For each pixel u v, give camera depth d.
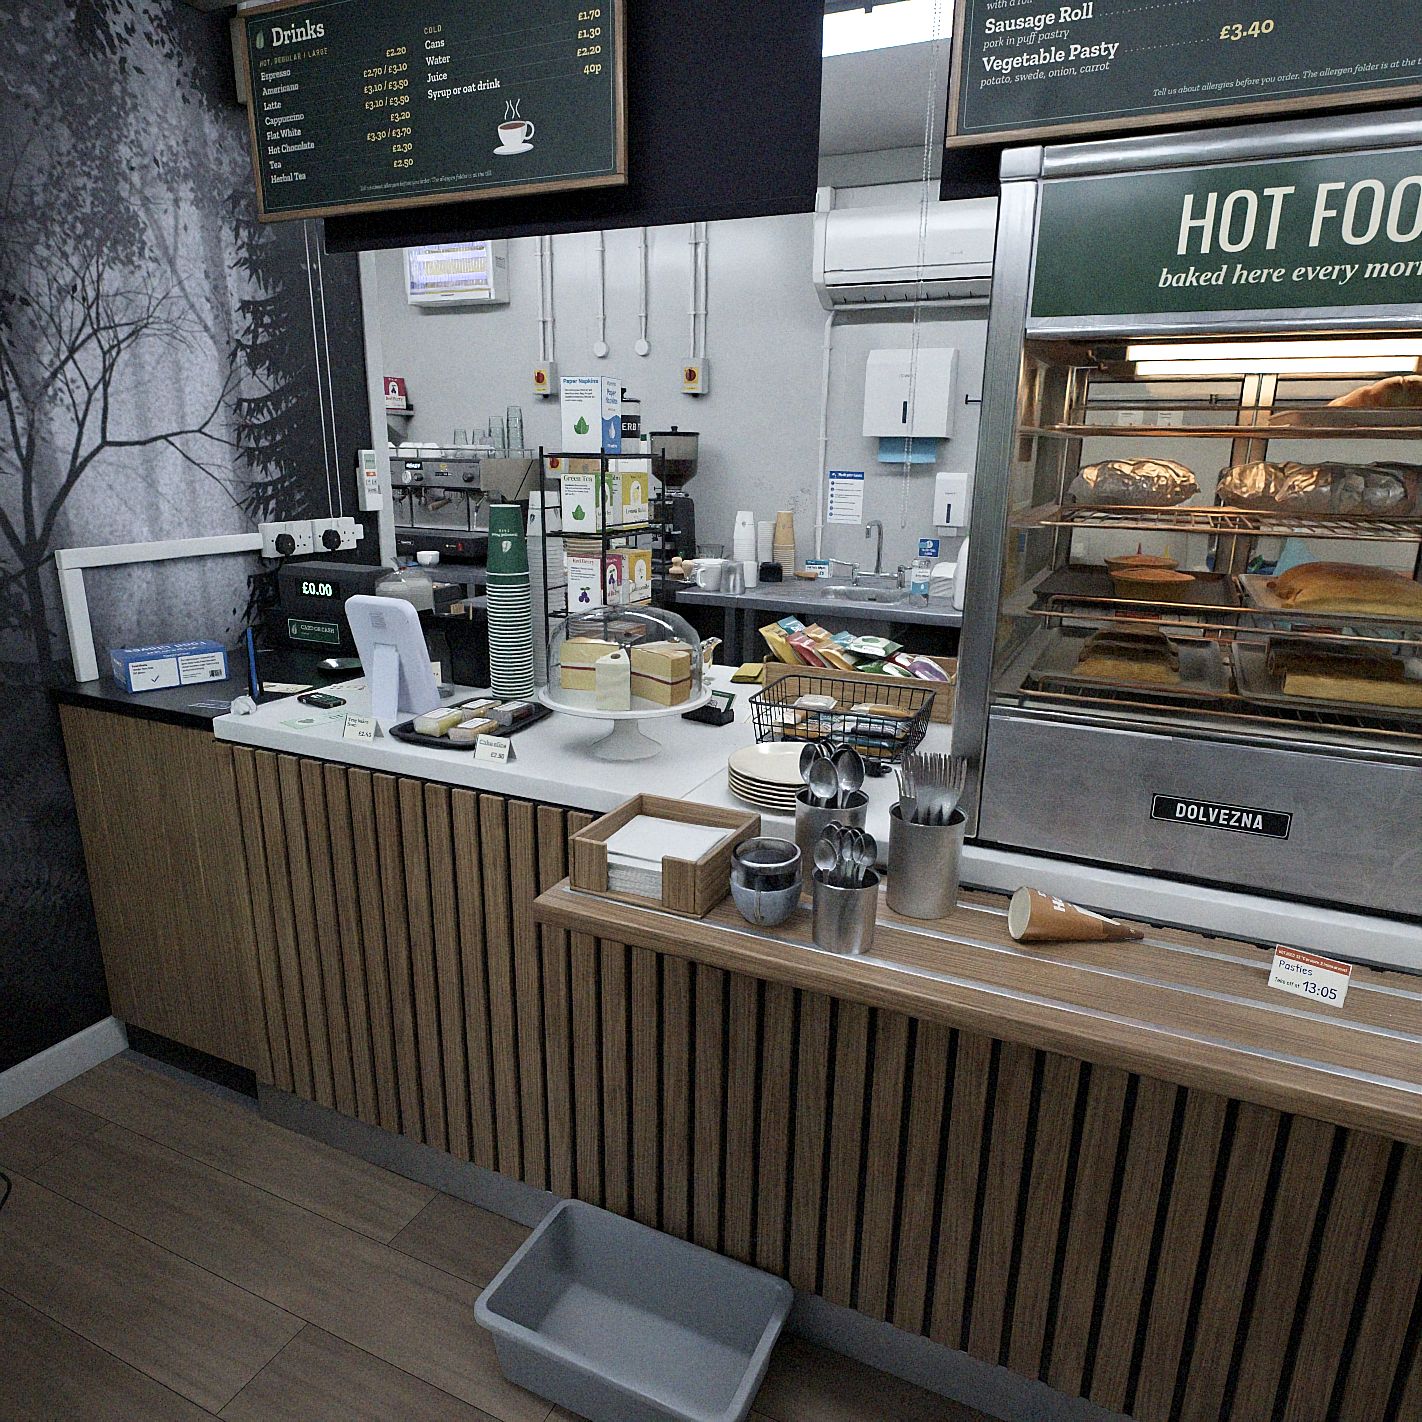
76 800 2.130
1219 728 1.184
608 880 1.247
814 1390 1.518
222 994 2.076
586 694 1.675
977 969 1.085
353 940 1.822
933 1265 1.462
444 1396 1.499
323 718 1.872
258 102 2.051
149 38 2.085
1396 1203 1.150
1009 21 1.447
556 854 1.564
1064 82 1.436
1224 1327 1.278
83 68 1.974
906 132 3.391
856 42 2.446
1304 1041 0.962
